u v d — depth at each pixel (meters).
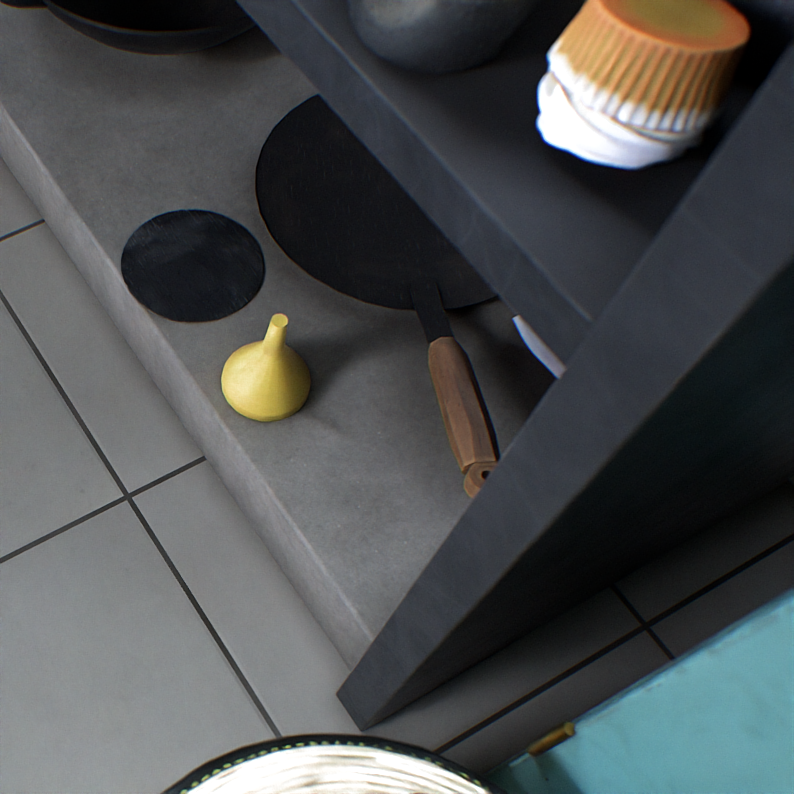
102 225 0.837
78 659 0.756
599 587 0.743
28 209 0.942
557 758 0.516
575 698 0.741
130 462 0.827
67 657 0.756
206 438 0.800
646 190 0.385
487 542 0.452
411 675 0.600
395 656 0.607
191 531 0.800
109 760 0.724
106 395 0.855
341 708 0.739
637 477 0.416
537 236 0.375
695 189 0.273
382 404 0.761
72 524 0.803
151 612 0.771
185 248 0.821
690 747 0.412
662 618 0.767
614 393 0.336
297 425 0.754
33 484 0.819
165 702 0.741
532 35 0.421
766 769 0.376
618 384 0.333
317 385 0.769
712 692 0.384
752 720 0.371
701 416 0.375
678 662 0.424
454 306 0.780
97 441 0.836
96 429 0.841
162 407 0.849
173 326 0.793
